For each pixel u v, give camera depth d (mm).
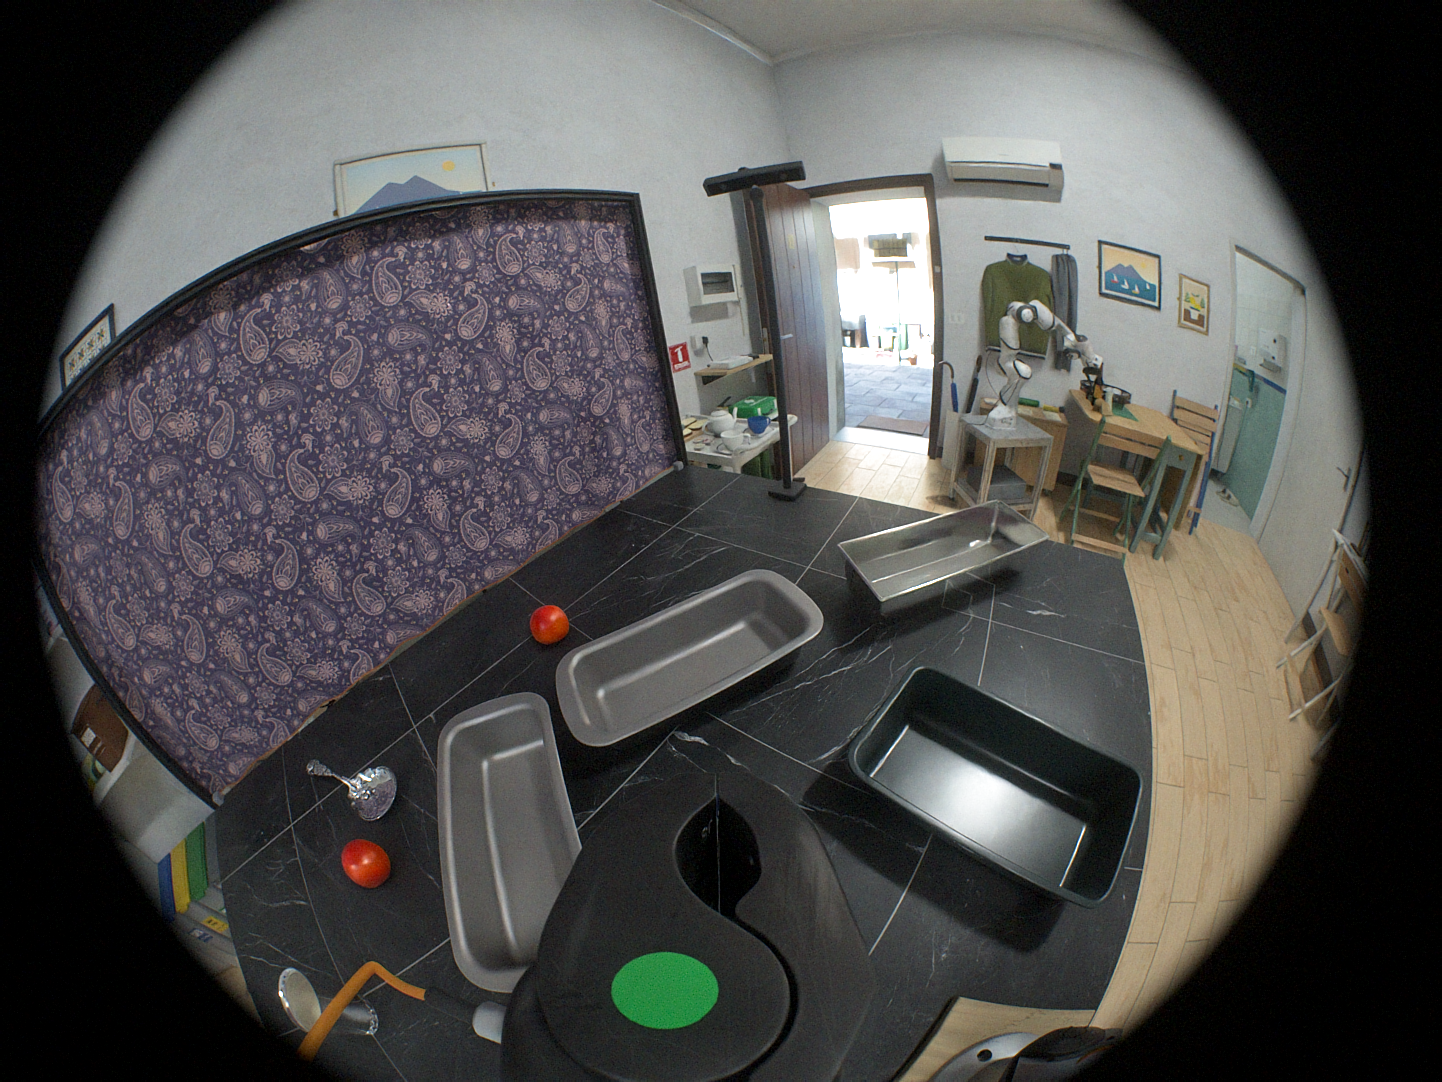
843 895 55
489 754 356
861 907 194
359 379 409
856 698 374
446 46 491
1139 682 251
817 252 2566
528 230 537
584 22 767
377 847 221
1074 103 667
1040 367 1931
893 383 4948
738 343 2238
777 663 405
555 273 609
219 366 220
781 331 2287
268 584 335
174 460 187
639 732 348
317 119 351
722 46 1341
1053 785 216
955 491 2210
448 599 600
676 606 460
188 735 174
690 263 1778
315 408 362
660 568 634
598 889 59
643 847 76
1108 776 170
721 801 105
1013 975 88
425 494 535
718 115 1563
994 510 518
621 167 1294
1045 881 122
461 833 243
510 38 630
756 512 738
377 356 420
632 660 445
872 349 6511
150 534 157
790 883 61
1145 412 1369
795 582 553
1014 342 1496
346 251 323
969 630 410
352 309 366
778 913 52
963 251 1890
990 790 243
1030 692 312
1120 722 229
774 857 71
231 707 262
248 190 308
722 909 100
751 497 791
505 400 607
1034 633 373
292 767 301
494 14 500
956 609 444
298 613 379
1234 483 1319
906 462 2800
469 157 829
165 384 149
